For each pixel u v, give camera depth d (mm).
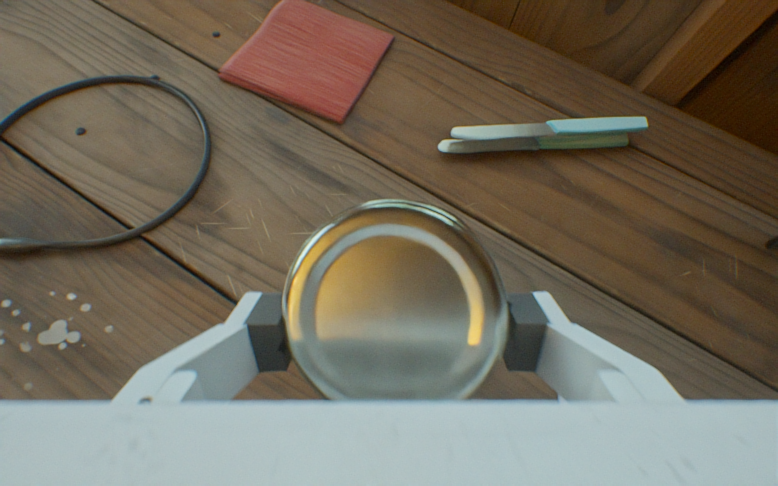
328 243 90
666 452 51
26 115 331
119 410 58
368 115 367
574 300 300
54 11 392
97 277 274
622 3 437
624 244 327
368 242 90
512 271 306
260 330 92
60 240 284
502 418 56
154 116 343
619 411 58
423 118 372
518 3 503
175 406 59
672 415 57
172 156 326
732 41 343
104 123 335
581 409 58
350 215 90
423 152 353
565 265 314
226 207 309
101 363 249
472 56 419
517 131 342
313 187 325
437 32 433
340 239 90
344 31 403
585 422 56
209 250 291
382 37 408
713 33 346
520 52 430
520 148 360
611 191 352
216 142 336
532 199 340
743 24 330
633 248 326
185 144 332
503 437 53
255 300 101
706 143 392
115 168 315
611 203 346
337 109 359
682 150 384
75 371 246
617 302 303
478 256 86
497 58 422
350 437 53
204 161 319
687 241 335
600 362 79
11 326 254
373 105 373
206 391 84
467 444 52
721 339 296
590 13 464
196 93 360
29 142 319
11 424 56
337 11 433
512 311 96
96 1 409
